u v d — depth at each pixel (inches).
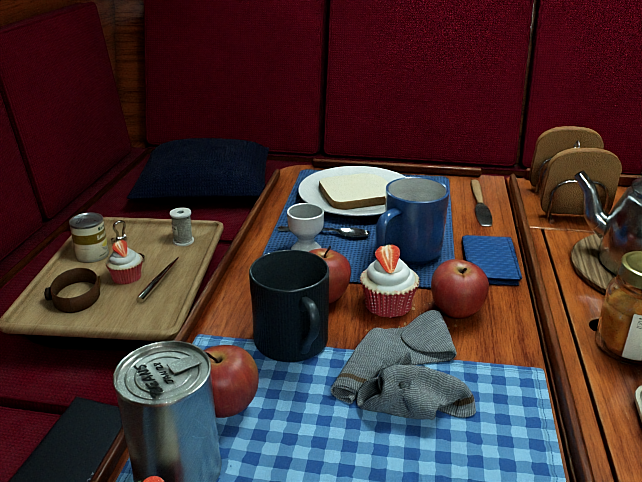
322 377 25.57
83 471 34.71
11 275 55.46
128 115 83.10
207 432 19.74
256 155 69.45
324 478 21.13
